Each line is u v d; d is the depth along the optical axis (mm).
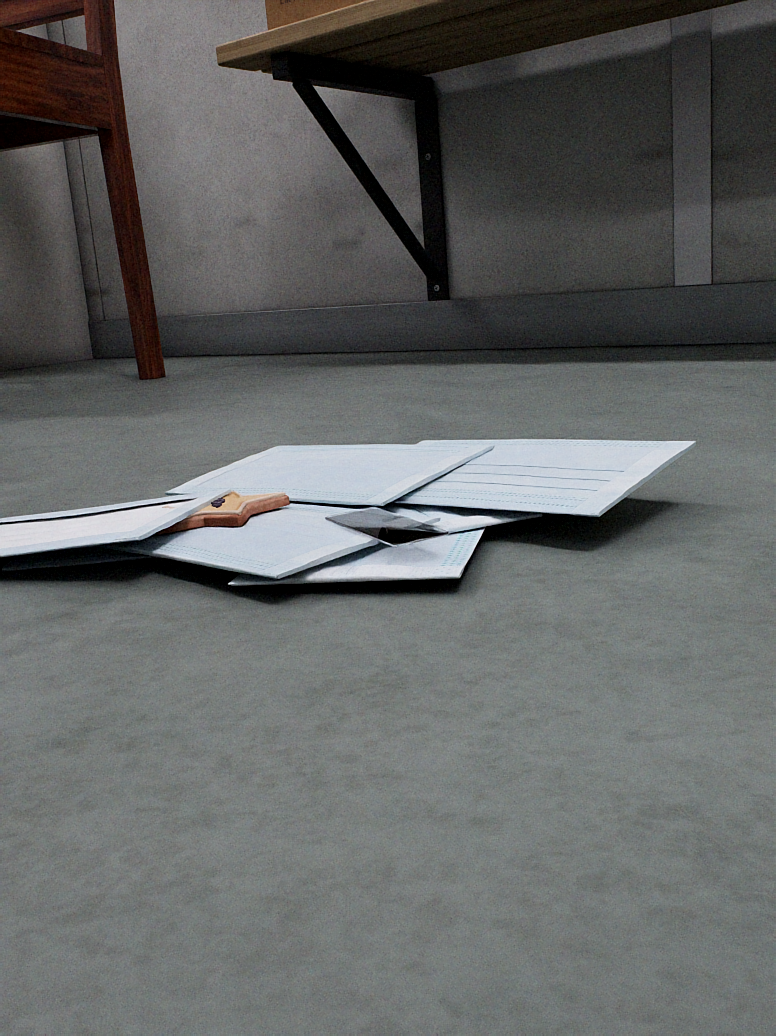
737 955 178
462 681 306
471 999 172
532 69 1418
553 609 364
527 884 203
